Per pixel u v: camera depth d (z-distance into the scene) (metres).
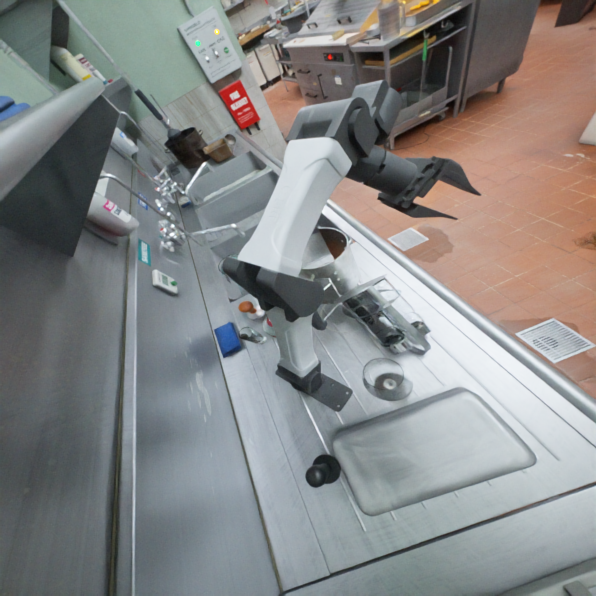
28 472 0.287
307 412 0.576
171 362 0.560
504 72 2.214
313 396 0.580
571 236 1.405
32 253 0.478
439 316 0.594
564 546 0.353
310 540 0.447
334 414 0.554
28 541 0.256
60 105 0.189
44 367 0.370
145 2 1.328
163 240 0.968
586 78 2.099
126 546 0.300
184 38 1.438
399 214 1.963
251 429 0.595
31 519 0.267
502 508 0.393
